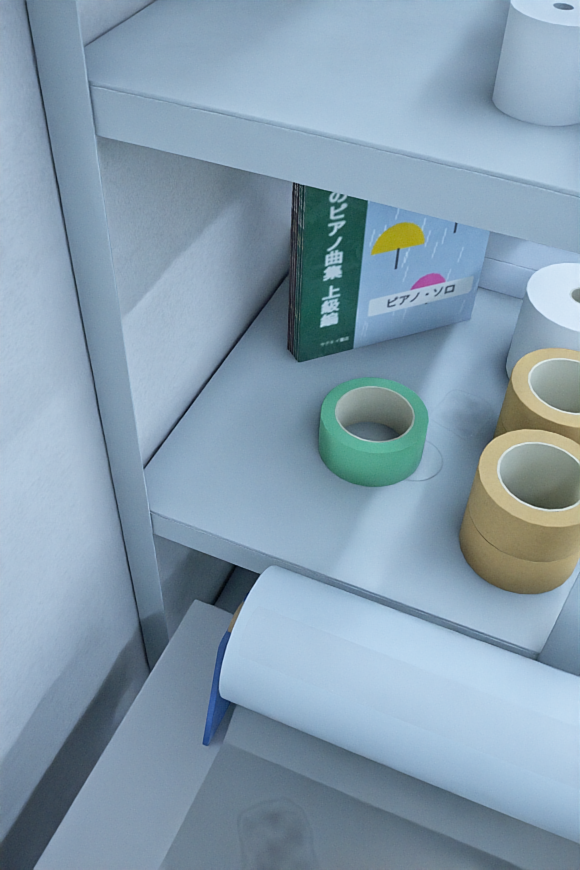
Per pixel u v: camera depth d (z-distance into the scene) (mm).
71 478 736
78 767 953
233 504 830
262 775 711
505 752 596
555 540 709
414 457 844
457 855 670
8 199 542
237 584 1264
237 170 861
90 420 736
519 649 733
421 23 598
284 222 1038
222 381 950
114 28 577
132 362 776
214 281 894
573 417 784
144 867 658
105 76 523
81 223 597
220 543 810
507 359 979
